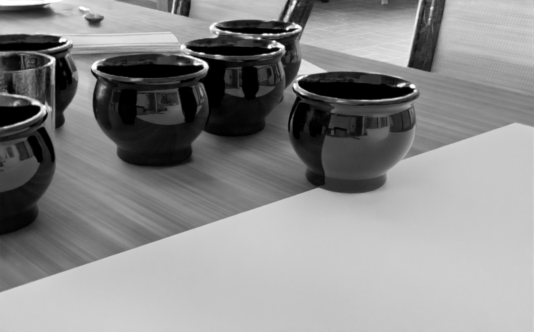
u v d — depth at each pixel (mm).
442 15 1302
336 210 536
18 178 456
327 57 995
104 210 529
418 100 811
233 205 542
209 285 434
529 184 591
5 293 421
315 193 564
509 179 600
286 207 539
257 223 513
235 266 456
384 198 558
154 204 541
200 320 400
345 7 5235
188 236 492
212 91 642
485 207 547
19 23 1169
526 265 466
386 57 3796
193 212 529
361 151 525
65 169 600
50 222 509
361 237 497
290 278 444
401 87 563
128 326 393
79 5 1339
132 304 413
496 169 620
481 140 688
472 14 1254
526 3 1191
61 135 677
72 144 656
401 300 424
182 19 1232
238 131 678
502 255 477
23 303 412
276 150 653
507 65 1226
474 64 1264
